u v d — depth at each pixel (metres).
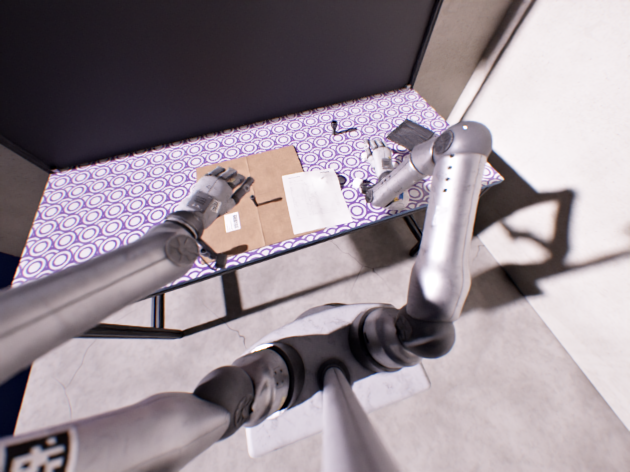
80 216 0.788
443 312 0.376
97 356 1.303
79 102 0.745
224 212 0.430
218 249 0.703
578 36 0.855
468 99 1.359
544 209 1.139
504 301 1.381
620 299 0.961
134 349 1.315
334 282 1.473
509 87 1.129
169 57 0.722
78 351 1.319
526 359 1.229
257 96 0.917
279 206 0.777
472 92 1.322
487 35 1.114
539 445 1.059
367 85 1.036
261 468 1.050
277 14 0.719
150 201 0.811
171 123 0.897
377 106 1.047
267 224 0.743
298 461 1.058
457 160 0.373
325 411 0.243
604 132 0.863
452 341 0.389
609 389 1.097
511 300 1.383
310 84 0.946
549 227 1.141
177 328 1.364
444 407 1.139
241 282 1.493
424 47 0.952
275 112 1.001
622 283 0.940
